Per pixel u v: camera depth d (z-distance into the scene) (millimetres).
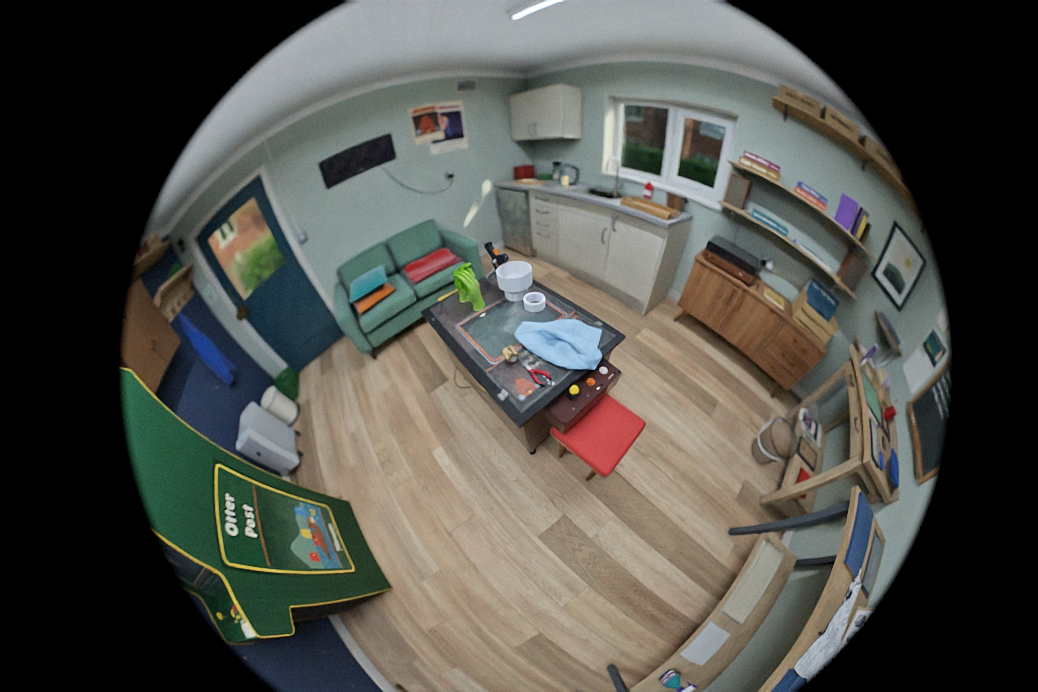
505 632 691
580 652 589
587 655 570
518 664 549
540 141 1919
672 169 1370
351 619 574
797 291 1002
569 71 978
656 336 1820
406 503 1138
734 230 1216
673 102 828
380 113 880
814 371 1094
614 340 958
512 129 1724
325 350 1989
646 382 1563
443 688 365
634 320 1940
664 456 1243
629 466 1234
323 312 1758
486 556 974
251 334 1147
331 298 1753
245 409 841
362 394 1618
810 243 711
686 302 1657
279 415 1281
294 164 680
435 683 384
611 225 1600
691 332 1837
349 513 1013
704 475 1130
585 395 874
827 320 781
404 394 1604
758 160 599
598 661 533
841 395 820
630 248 1613
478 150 1767
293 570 339
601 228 1691
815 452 803
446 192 1927
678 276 1931
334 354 1933
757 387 1445
